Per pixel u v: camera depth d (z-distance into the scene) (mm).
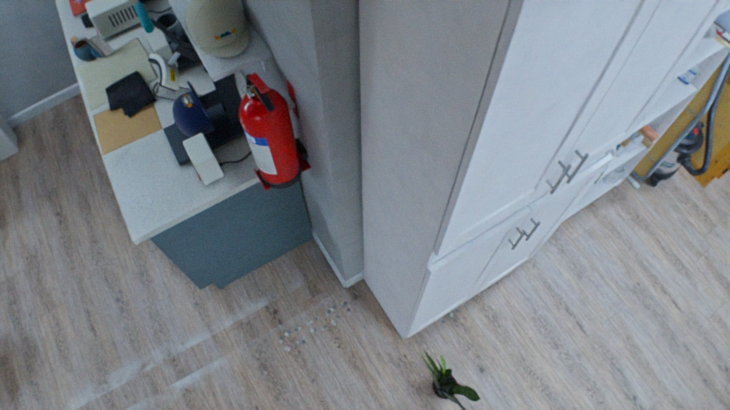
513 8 558
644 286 2394
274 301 2356
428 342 2266
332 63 1050
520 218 1463
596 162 1567
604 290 2386
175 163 1817
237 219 1962
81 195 2634
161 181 1778
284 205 2085
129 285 2382
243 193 1838
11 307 2303
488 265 1811
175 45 1465
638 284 2400
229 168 1806
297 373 2192
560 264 2456
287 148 1456
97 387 2130
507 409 2115
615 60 851
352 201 1665
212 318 2310
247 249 2216
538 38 625
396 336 2279
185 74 2038
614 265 2452
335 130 1266
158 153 1839
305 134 1491
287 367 2204
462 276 1733
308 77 1142
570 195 1683
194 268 2080
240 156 1832
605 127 1220
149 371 2178
